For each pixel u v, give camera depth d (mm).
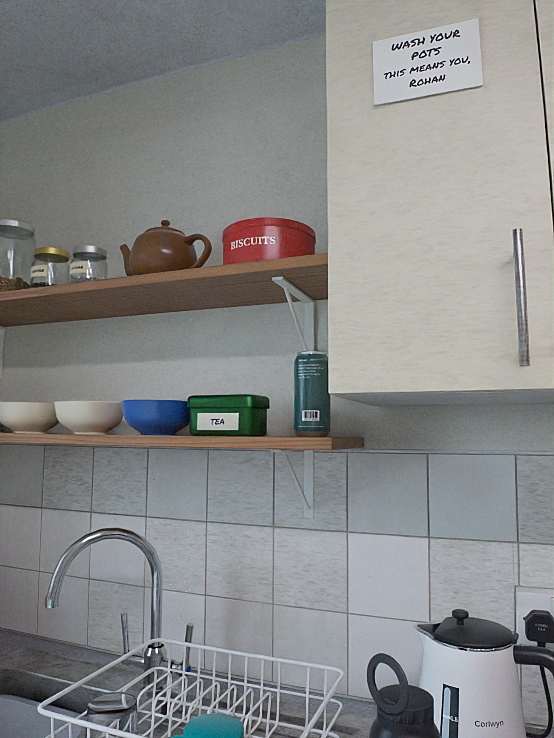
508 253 700
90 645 1234
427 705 551
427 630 811
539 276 683
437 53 761
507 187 709
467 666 709
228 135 1267
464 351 705
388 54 788
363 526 1044
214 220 1252
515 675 721
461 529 979
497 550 953
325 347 1119
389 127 779
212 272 973
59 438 1054
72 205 1417
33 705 1016
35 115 1512
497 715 692
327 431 956
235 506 1144
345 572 1045
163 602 1179
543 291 679
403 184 761
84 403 1087
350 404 1086
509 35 731
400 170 765
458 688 707
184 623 1155
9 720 1022
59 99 1461
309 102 1200
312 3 1124
